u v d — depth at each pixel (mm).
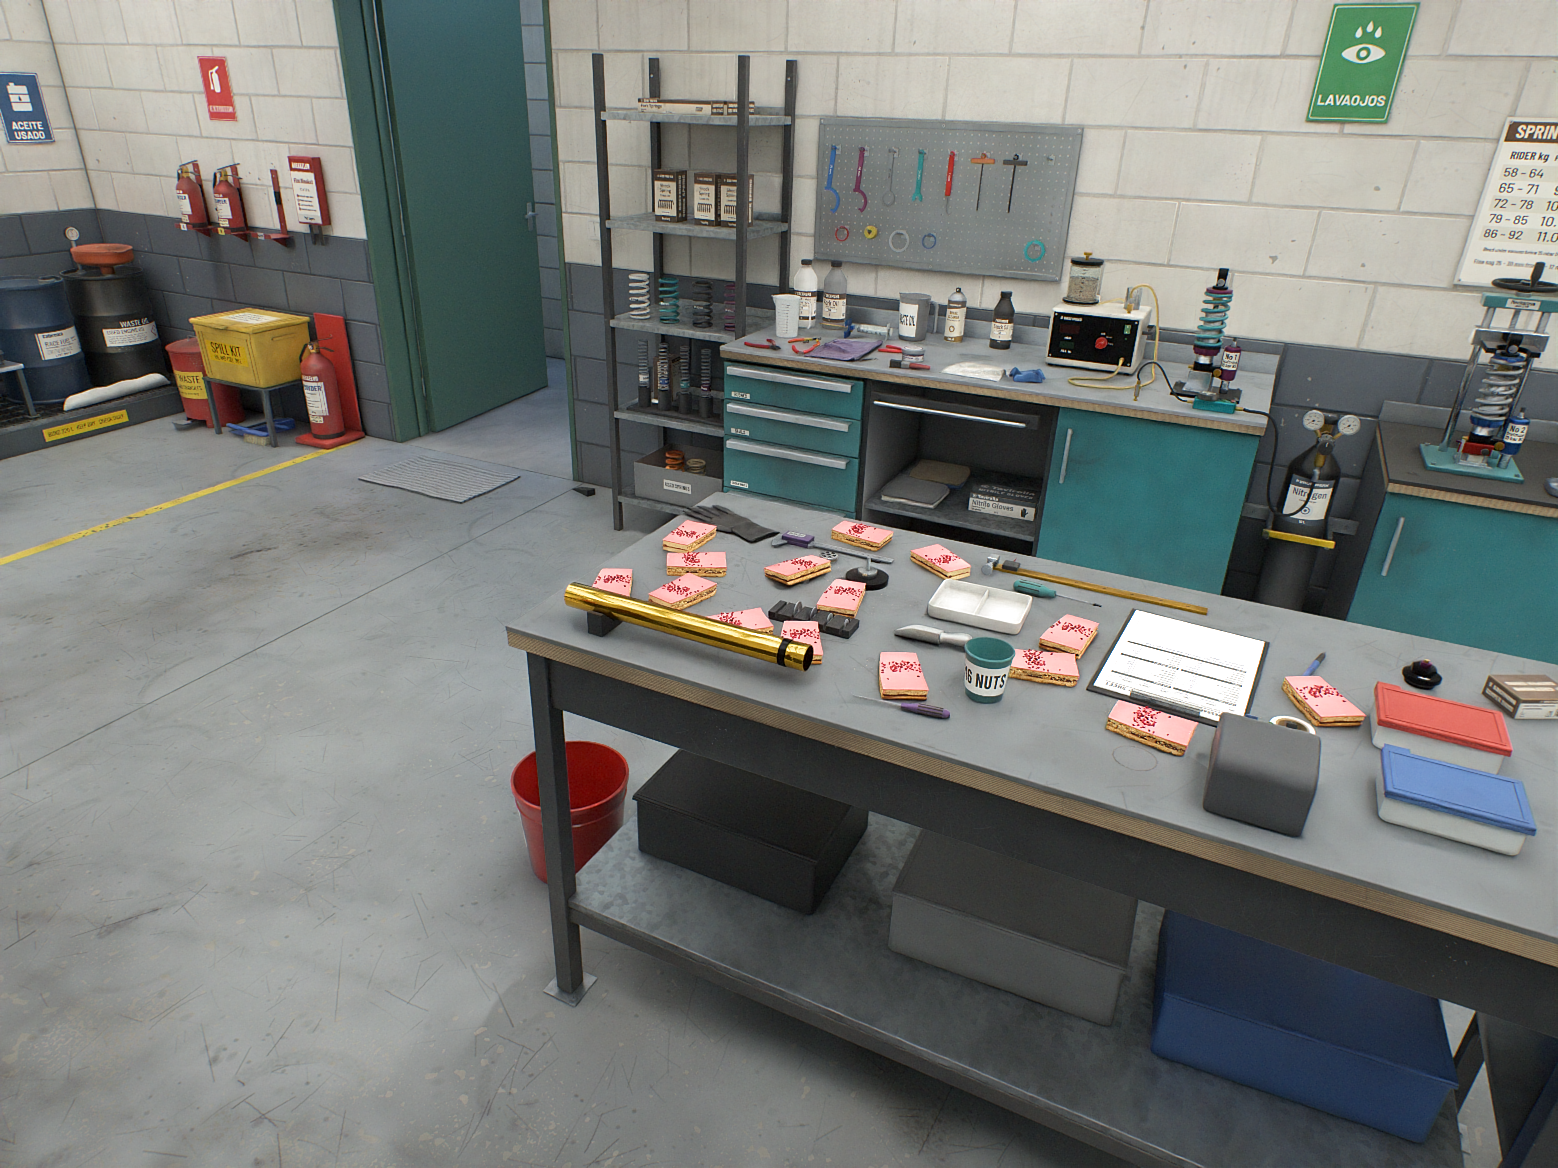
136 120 5125
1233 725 1285
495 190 5404
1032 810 1378
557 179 4148
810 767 1529
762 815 1961
